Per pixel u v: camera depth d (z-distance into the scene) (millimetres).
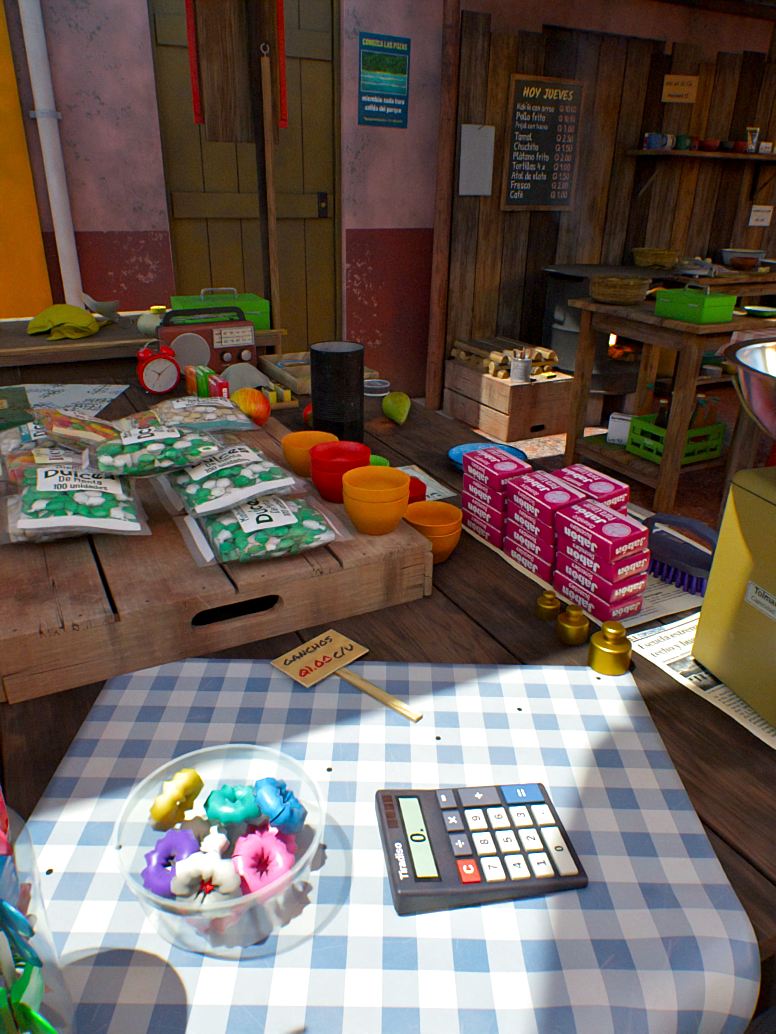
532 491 954
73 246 3208
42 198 3154
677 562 946
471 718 717
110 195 3267
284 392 1670
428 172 3908
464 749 677
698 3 3991
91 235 3291
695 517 2889
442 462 1374
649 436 3070
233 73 2078
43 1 2910
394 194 3867
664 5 4184
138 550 864
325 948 499
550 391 3692
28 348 1873
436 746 680
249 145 3520
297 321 3958
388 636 845
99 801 613
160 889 499
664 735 700
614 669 778
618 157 4125
